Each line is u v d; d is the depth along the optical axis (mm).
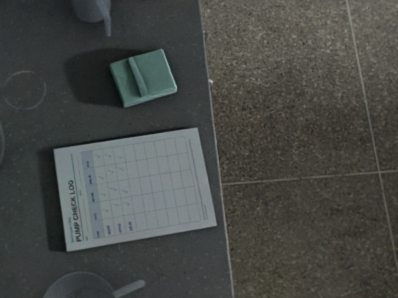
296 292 1775
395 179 1900
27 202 882
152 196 894
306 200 1857
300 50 2000
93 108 931
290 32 2016
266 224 1825
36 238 869
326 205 1857
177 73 959
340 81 1980
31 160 900
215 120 1906
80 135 918
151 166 907
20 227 871
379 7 2071
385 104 1970
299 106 1943
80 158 902
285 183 1866
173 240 884
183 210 892
